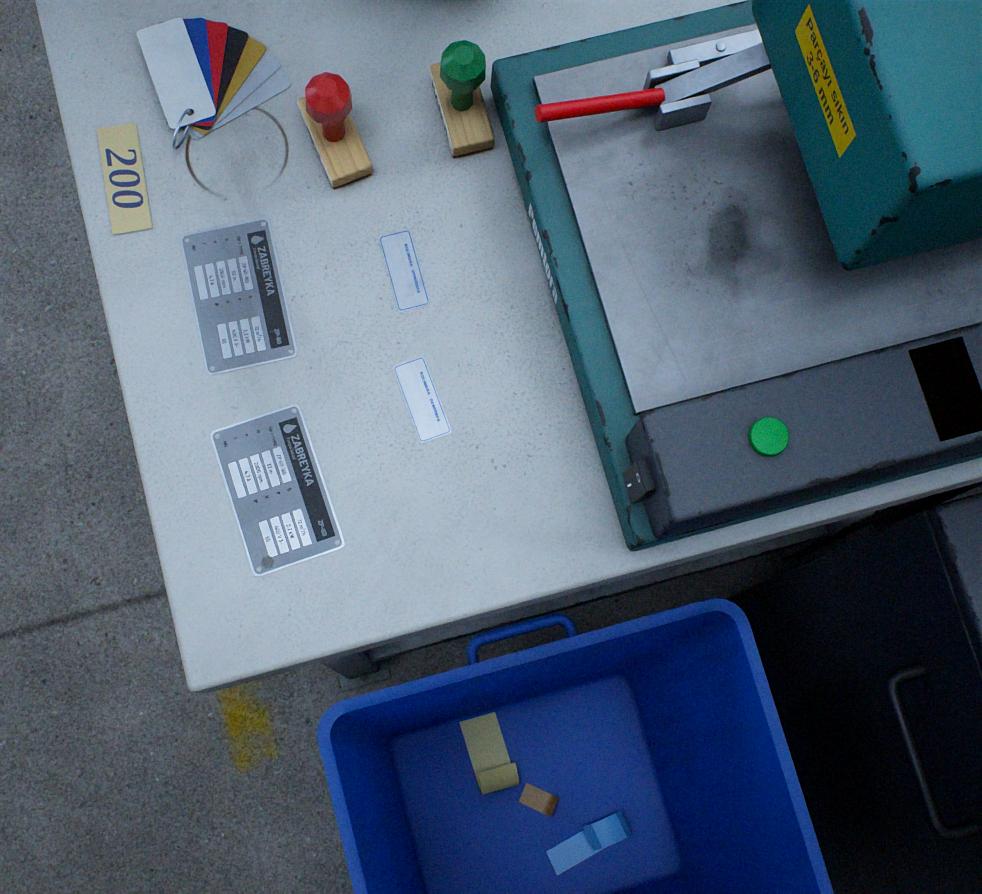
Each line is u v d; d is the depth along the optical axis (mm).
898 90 562
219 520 733
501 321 763
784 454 647
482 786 1492
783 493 645
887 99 563
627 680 1554
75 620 1559
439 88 776
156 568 1575
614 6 809
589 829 1488
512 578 731
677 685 1331
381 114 789
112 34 795
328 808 1521
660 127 737
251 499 736
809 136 652
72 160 778
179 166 778
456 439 747
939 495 1430
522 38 802
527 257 772
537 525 738
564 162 736
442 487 741
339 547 732
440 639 1367
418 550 733
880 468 651
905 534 941
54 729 1531
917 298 724
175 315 758
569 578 732
